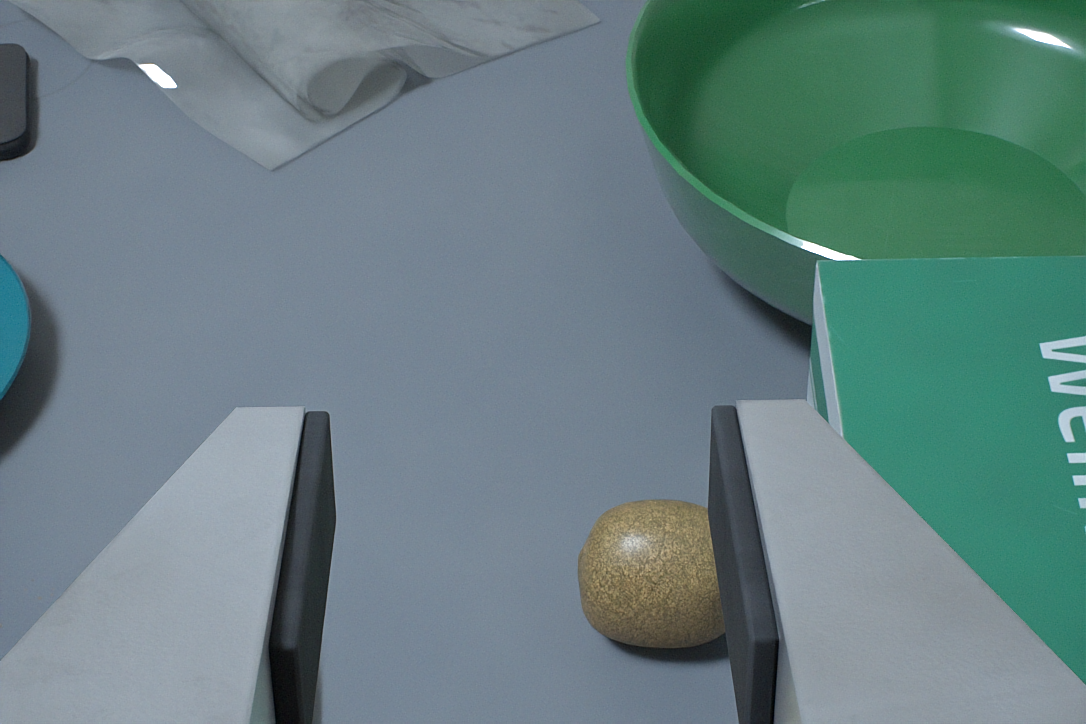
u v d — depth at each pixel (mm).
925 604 144
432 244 771
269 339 736
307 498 160
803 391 709
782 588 146
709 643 631
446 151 812
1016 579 481
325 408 710
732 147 773
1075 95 791
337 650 633
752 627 145
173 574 149
